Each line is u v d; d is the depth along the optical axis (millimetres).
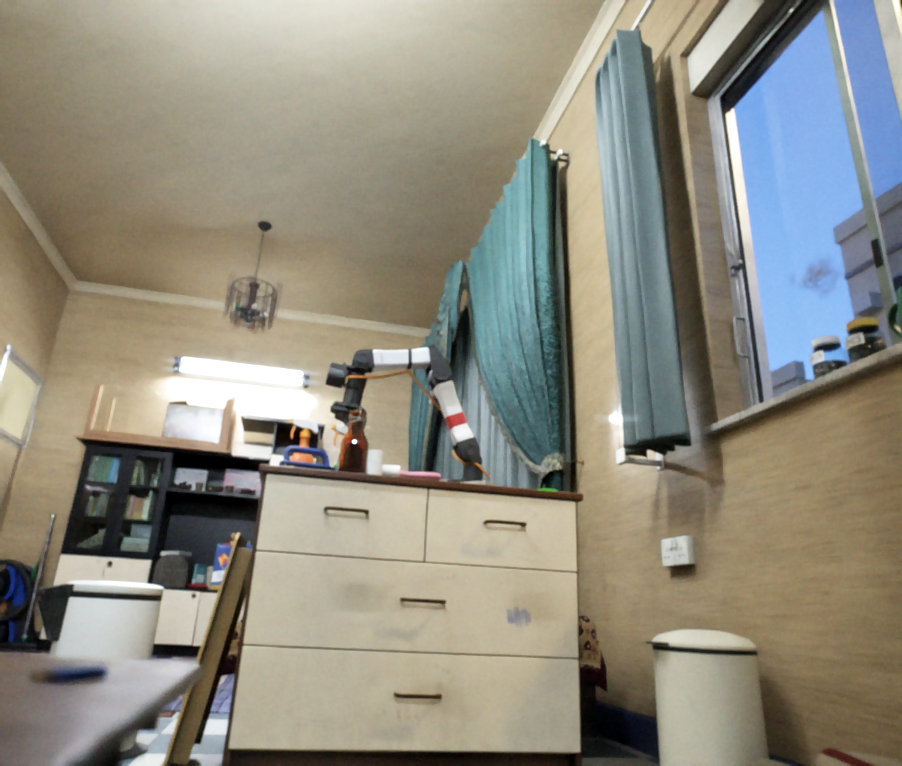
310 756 1585
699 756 1474
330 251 5474
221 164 4458
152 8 3310
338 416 2032
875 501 1411
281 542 1688
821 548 1539
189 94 3856
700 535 2006
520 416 3311
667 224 2329
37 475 5631
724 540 1891
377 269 5723
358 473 1788
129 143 4297
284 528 1701
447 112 3896
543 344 3101
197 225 5193
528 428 3229
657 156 2418
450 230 5090
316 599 1660
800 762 1525
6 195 4808
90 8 3332
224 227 5202
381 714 1604
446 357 4574
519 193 3609
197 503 5824
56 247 5628
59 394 5893
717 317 2123
